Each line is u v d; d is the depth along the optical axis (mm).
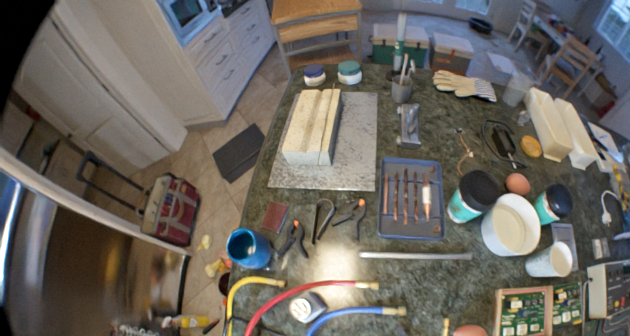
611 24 1059
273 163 573
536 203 443
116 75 821
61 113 622
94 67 612
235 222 1483
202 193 1584
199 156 1732
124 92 960
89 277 505
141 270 870
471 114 628
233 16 1375
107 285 611
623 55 1169
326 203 526
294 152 511
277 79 2069
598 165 552
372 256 469
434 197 521
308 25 967
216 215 1508
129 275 774
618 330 322
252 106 1924
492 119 623
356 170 553
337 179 545
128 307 726
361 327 423
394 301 442
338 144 584
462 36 2479
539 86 1898
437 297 440
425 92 664
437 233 489
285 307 441
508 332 384
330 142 521
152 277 953
